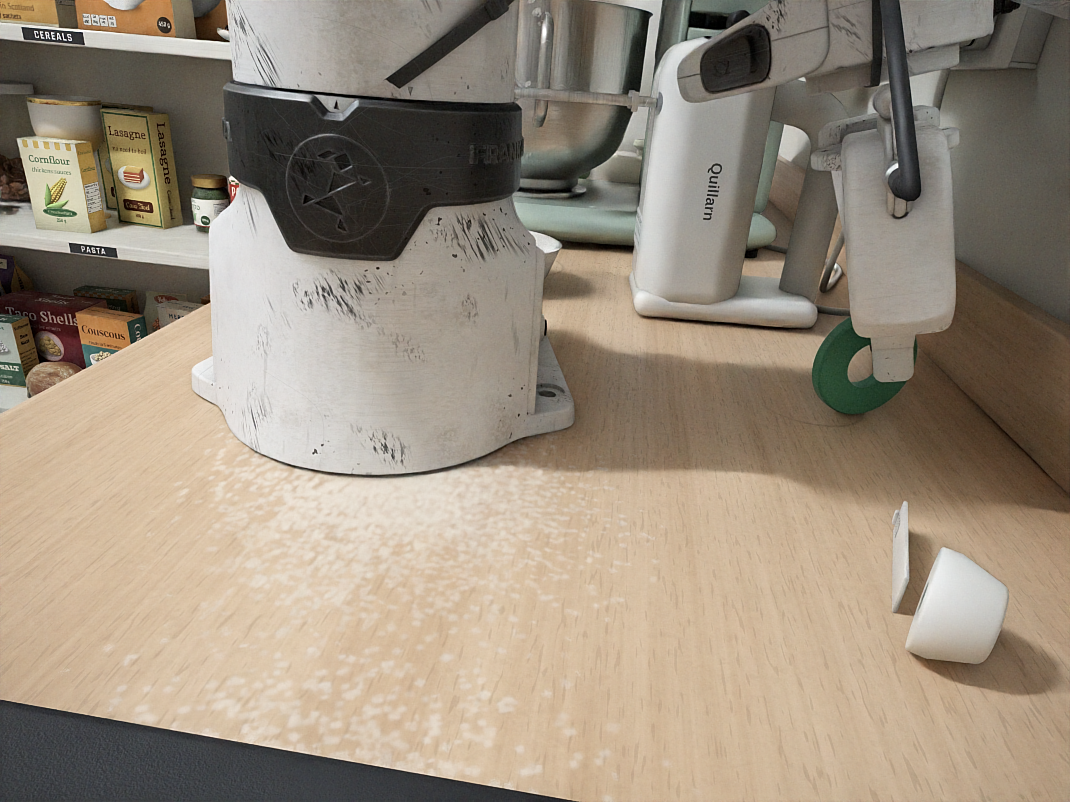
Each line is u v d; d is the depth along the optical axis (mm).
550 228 665
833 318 545
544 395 362
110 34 980
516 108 283
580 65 626
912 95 614
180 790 159
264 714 184
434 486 288
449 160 257
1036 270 400
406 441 289
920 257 262
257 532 252
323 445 286
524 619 223
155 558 235
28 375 1295
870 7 282
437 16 239
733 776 179
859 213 266
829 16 291
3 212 1246
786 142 1093
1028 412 360
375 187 250
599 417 357
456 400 296
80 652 197
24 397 1313
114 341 1270
